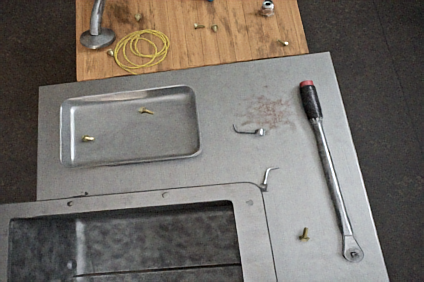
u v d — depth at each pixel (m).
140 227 0.690
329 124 0.709
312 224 0.657
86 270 0.677
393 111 1.501
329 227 0.652
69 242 0.673
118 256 0.678
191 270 0.656
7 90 1.756
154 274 0.661
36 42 1.820
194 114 0.726
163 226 0.685
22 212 0.522
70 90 0.801
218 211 0.676
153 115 0.745
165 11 1.047
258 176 0.695
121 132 0.742
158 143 0.726
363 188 0.665
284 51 0.964
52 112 0.790
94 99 0.755
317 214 0.661
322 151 0.675
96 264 0.679
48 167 0.752
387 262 1.337
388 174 1.429
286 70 0.753
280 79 0.749
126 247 0.682
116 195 0.512
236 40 0.991
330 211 0.660
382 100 1.521
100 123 0.754
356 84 1.555
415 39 1.584
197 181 0.706
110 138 0.741
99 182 0.729
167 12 1.045
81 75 1.016
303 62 0.754
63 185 0.736
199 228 0.676
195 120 0.718
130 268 0.669
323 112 0.717
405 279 1.313
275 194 0.681
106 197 0.513
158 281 0.657
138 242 0.682
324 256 0.639
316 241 0.648
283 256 0.647
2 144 1.671
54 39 1.812
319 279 0.629
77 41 1.052
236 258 0.652
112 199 0.511
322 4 1.691
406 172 1.423
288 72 0.752
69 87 0.803
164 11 1.047
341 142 0.695
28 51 1.809
